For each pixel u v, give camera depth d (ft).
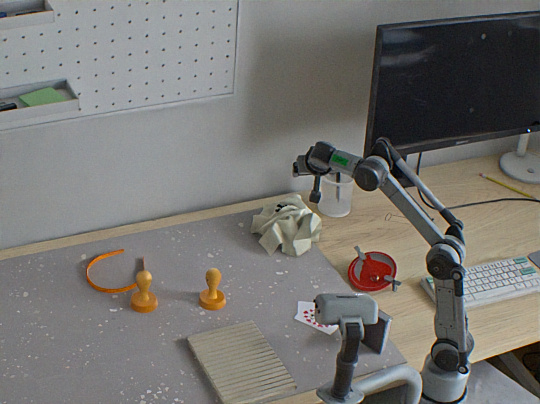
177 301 6.620
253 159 7.537
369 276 6.752
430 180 7.923
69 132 6.827
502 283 6.698
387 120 6.638
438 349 5.563
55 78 6.434
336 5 6.929
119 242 7.167
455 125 6.885
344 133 7.694
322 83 7.319
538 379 9.149
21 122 6.547
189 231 7.283
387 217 7.471
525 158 8.154
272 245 7.003
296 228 7.007
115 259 7.000
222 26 6.624
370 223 7.403
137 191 7.342
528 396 6.184
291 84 7.227
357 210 7.546
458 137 6.960
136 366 6.100
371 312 4.667
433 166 8.107
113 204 7.338
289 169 7.723
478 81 6.729
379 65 6.355
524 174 7.936
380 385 4.976
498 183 7.900
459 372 5.449
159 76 6.700
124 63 6.544
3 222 7.092
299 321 6.451
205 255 7.043
